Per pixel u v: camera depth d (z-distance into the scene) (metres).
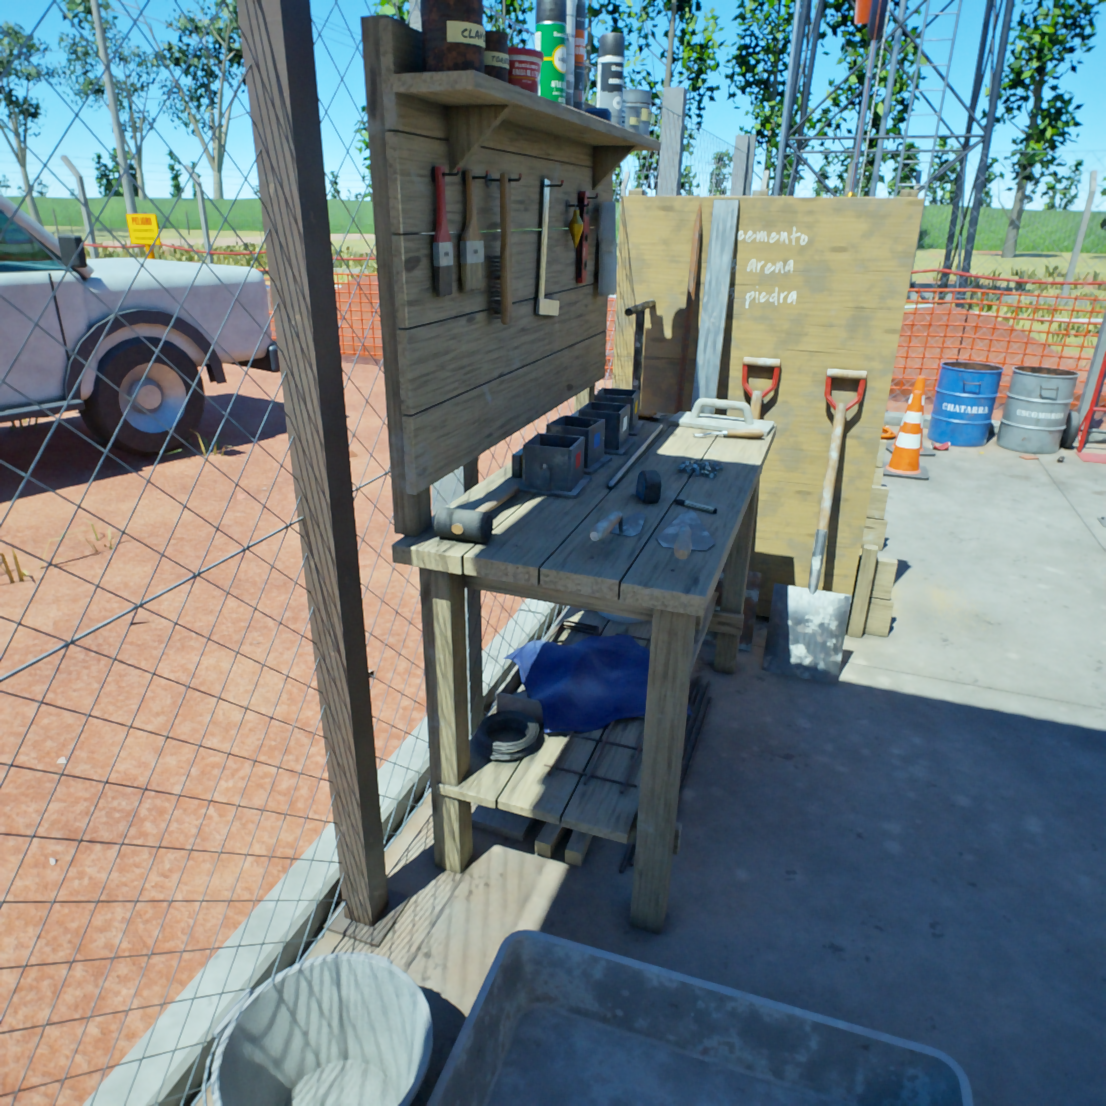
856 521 2.769
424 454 1.486
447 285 1.437
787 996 1.582
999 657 2.820
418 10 1.589
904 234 2.406
